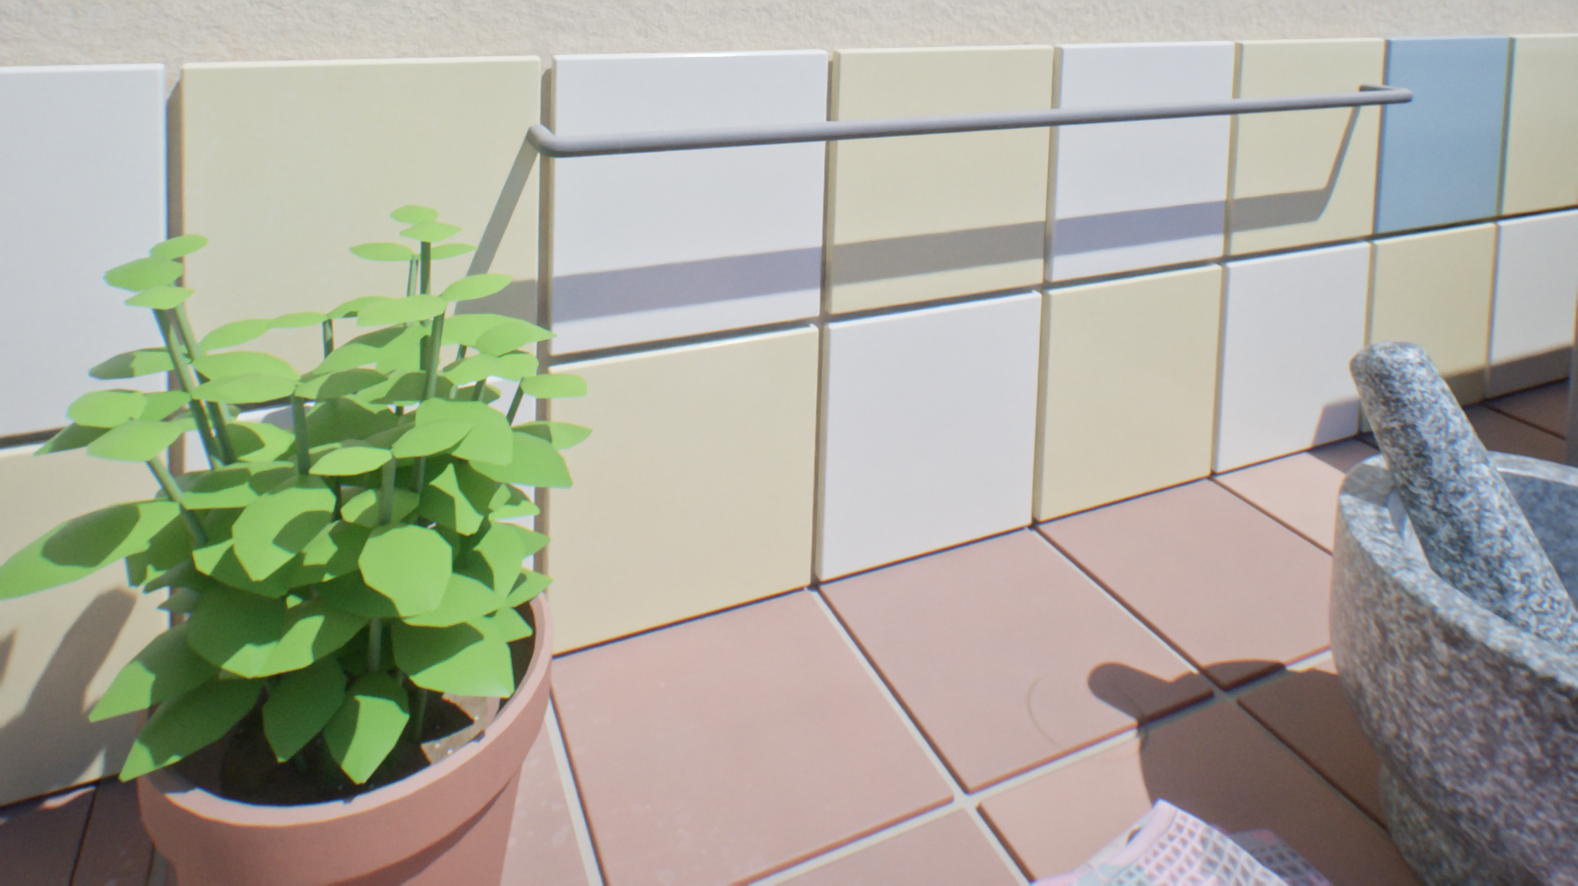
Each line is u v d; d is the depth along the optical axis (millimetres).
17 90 384
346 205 436
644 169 492
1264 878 358
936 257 569
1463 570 399
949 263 573
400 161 444
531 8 474
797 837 398
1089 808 415
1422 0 753
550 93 481
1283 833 406
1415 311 758
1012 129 585
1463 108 766
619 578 501
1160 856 372
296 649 278
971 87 571
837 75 535
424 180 449
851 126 496
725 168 510
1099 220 619
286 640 280
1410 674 362
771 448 533
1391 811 404
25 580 256
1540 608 386
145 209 404
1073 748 448
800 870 388
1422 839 385
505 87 461
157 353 329
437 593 264
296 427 290
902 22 561
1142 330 640
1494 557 394
